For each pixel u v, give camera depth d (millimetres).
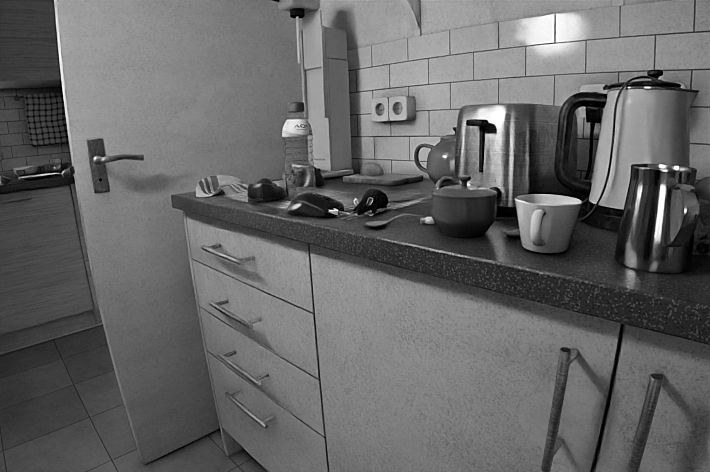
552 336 481
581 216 669
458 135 765
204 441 1446
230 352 1096
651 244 417
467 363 577
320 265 761
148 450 1309
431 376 629
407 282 623
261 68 1411
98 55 1036
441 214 576
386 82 1311
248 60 1370
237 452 1398
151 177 1207
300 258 800
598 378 449
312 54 1274
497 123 698
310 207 752
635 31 812
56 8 944
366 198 750
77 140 1039
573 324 460
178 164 1262
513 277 469
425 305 608
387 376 698
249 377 980
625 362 425
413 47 1213
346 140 1378
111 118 1094
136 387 1258
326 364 815
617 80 862
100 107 1067
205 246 1003
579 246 530
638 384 418
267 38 1405
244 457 1375
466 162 756
